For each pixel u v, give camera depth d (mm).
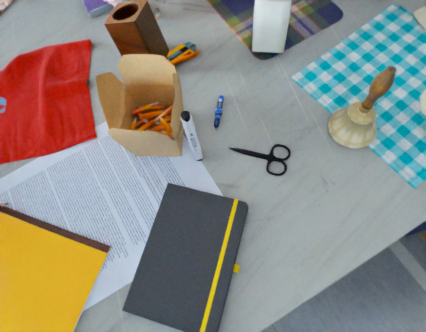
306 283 472
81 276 500
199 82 628
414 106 564
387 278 1170
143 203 542
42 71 655
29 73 673
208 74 633
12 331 479
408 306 1130
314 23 655
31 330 477
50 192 566
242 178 543
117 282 497
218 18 686
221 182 544
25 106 642
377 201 508
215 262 480
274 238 501
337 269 475
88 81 654
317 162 542
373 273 1181
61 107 631
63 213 549
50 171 582
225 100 606
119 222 533
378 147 541
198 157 543
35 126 619
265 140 567
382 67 601
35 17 742
